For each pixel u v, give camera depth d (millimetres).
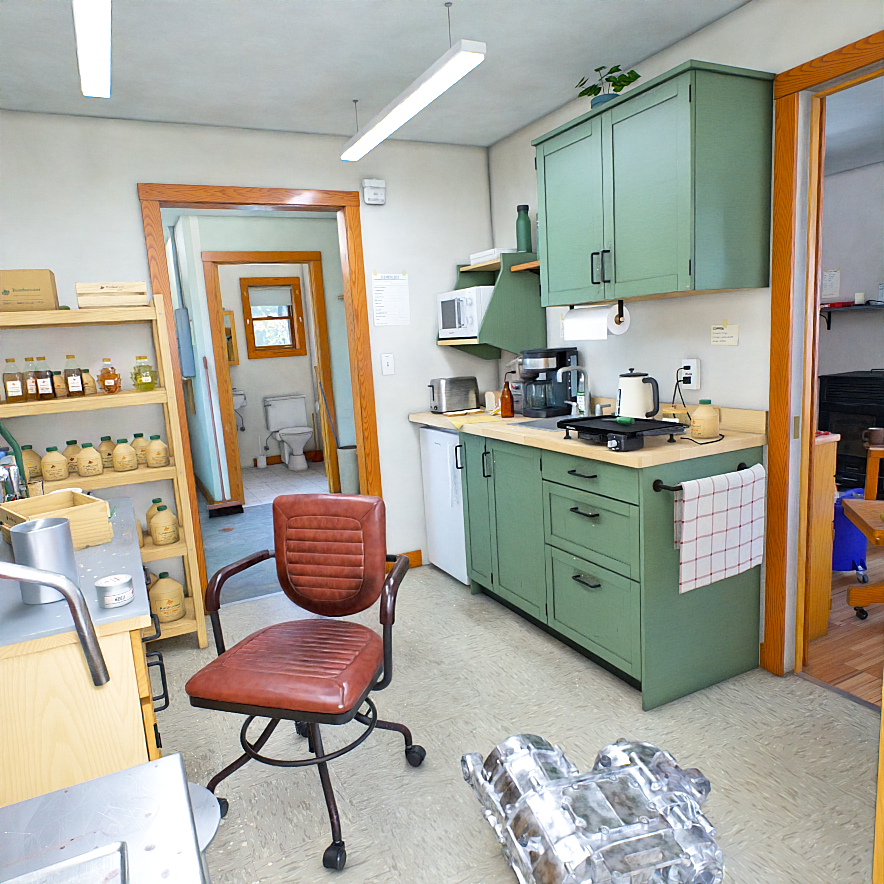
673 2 2211
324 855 1689
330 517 2048
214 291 5276
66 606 1289
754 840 1706
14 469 1295
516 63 2630
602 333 2636
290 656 1869
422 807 1903
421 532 3903
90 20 1663
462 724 2296
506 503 2973
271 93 2778
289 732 2314
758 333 2379
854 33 1960
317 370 5676
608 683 2499
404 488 3819
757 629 2515
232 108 2922
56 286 2936
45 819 693
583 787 1554
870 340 5045
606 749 1774
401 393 3737
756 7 2225
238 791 2022
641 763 1630
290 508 2092
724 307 2495
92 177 2946
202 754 2220
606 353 3118
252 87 2702
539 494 2714
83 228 2954
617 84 2561
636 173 2305
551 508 2660
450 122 3305
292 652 1895
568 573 2614
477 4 2140
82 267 2971
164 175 3072
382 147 3515
